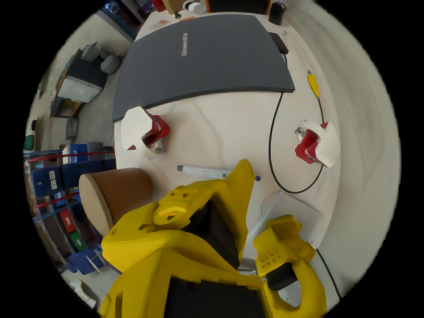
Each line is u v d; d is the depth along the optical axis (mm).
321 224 179
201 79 164
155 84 175
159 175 210
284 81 146
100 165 696
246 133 184
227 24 137
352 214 106
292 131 173
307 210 169
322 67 140
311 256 98
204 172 181
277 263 83
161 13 153
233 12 137
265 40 135
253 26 130
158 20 162
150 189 197
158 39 161
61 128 808
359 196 95
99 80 851
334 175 165
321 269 131
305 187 179
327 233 184
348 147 141
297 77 155
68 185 336
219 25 140
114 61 762
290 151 177
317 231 182
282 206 175
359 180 102
